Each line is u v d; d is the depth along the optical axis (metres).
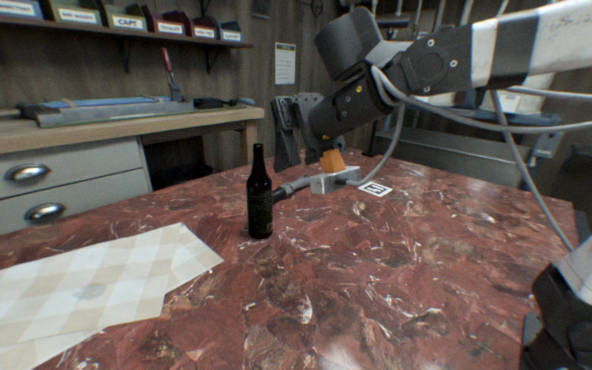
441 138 1.811
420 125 2.302
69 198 0.859
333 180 0.360
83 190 0.881
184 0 1.456
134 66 1.378
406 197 0.812
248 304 0.427
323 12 2.297
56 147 0.794
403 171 1.026
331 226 0.648
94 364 0.335
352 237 0.608
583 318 0.269
